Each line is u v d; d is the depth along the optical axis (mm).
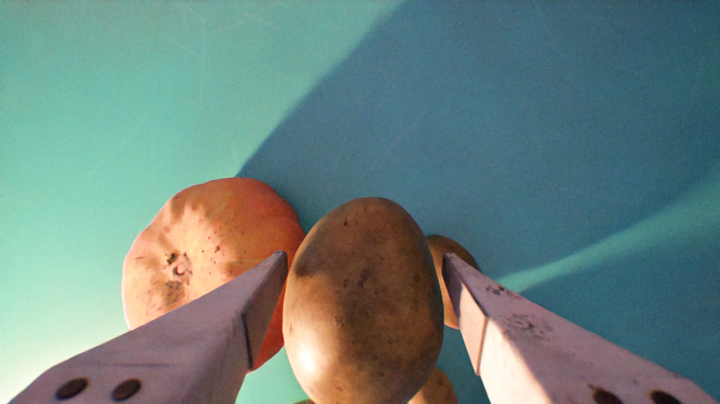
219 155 361
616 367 65
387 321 108
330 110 362
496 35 363
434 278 129
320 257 121
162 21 364
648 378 62
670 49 362
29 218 360
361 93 362
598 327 358
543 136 361
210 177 361
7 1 364
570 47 362
